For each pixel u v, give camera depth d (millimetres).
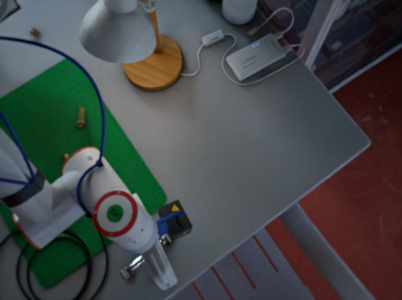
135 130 1097
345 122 1101
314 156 1075
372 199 1769
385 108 1887
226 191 1050
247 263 1299
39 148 1081
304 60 1262
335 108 1113
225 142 1087
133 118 1107
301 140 1088
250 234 1019
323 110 1111
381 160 1817
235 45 1168
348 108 1887
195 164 1070
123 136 1089
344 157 1074
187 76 1141
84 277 992
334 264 1061
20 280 990
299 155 1076
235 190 1050
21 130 1095
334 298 1656
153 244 892
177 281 988
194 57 1158
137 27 815
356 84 1921
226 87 1131
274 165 1069
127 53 820
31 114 1108
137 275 993
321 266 1064
